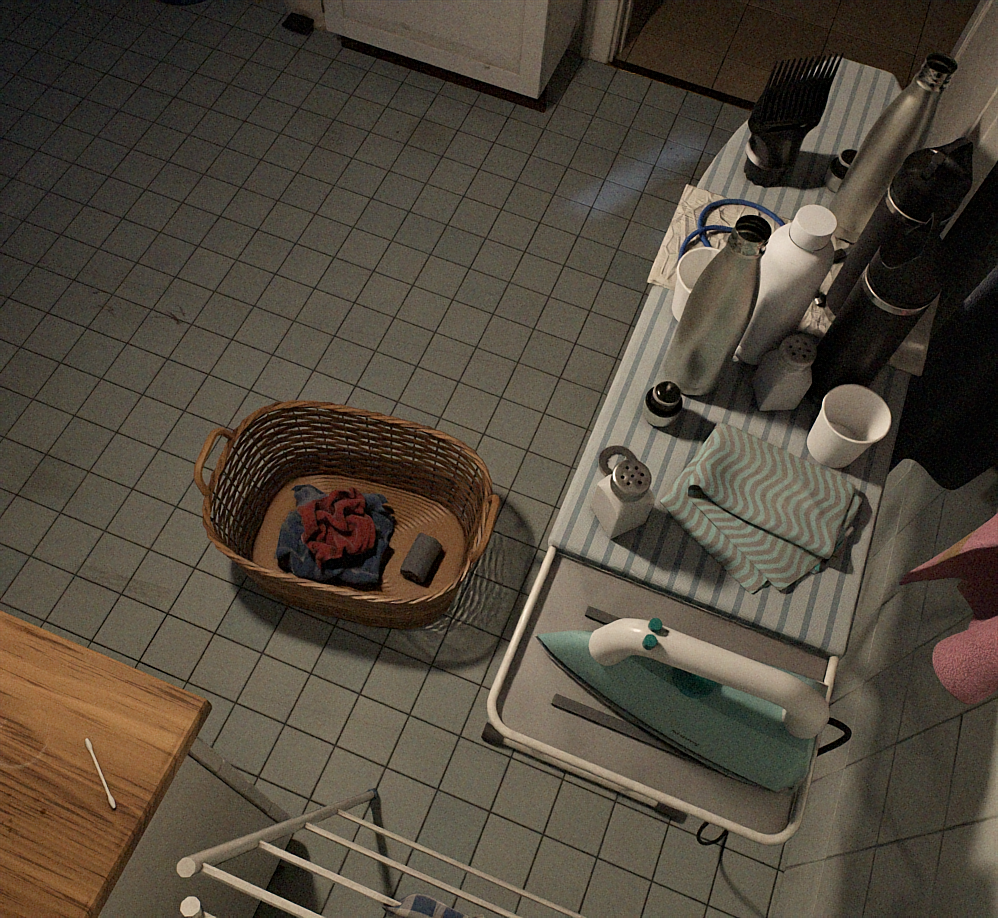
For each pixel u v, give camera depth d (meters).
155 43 2.573
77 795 0.890
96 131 2.412
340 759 1.733
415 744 1.754
